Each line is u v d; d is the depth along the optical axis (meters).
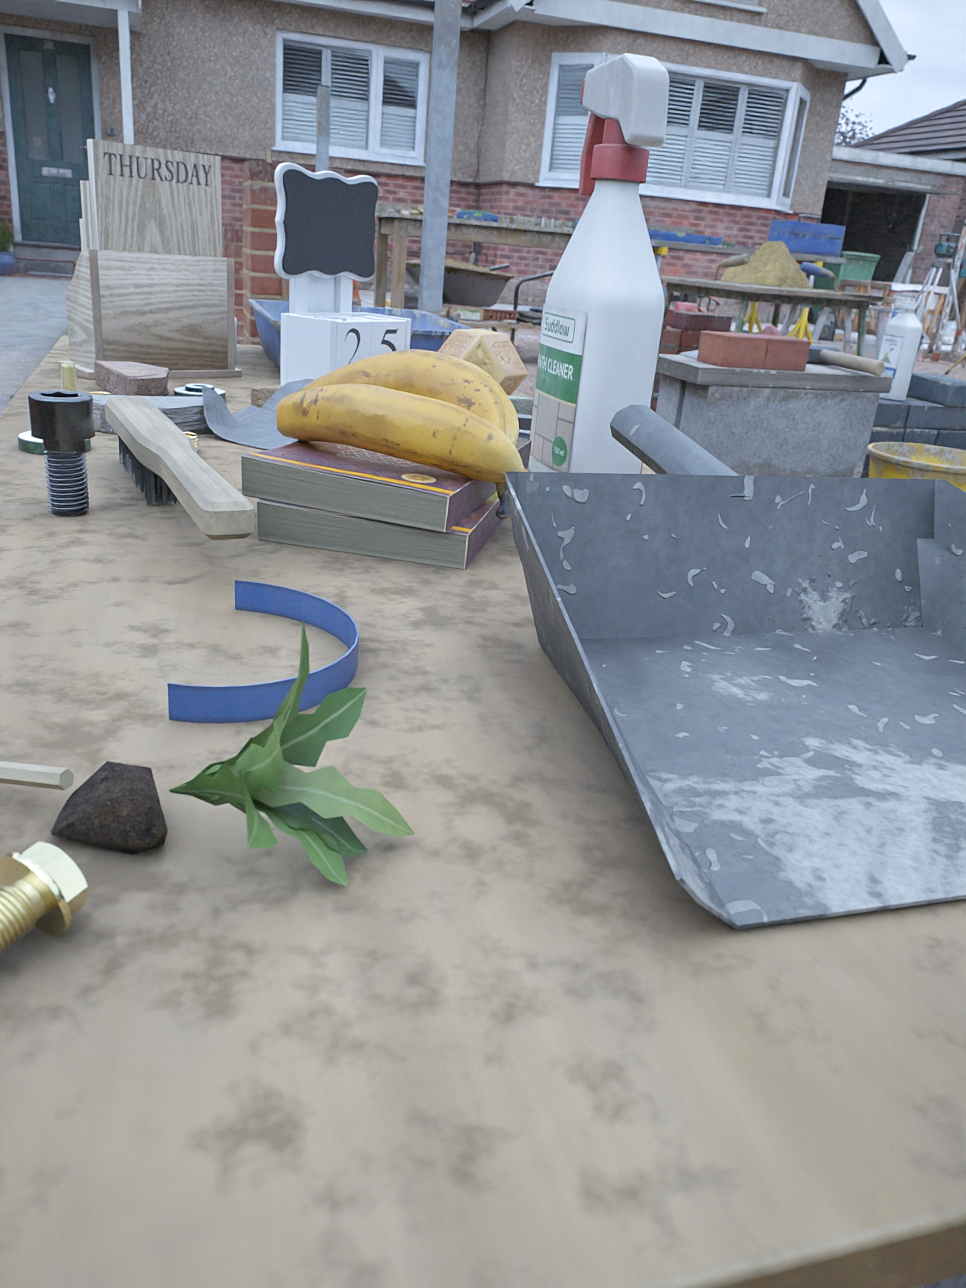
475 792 0.282
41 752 0.283
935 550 0.440
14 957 0.205
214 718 0.308
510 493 0.372
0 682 0.323
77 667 0.338
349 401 0.480
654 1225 0.160
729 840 0.265
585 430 0.613
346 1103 0.178
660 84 0.558
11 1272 0.145
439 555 0.476
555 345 0.630
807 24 11.003
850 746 0.324
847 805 0.287
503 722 0.326
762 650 0.400
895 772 0.309
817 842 0.267
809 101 11.834
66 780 0.249
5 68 10.348
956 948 0.234
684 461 0.440
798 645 0.409
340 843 0.243
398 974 0.210
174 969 0.206
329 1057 0.187
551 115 11.008
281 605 0.396
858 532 0.434
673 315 3.888
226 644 0.367
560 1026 0.200
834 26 11.096
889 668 0.393
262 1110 0.175
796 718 0.341
